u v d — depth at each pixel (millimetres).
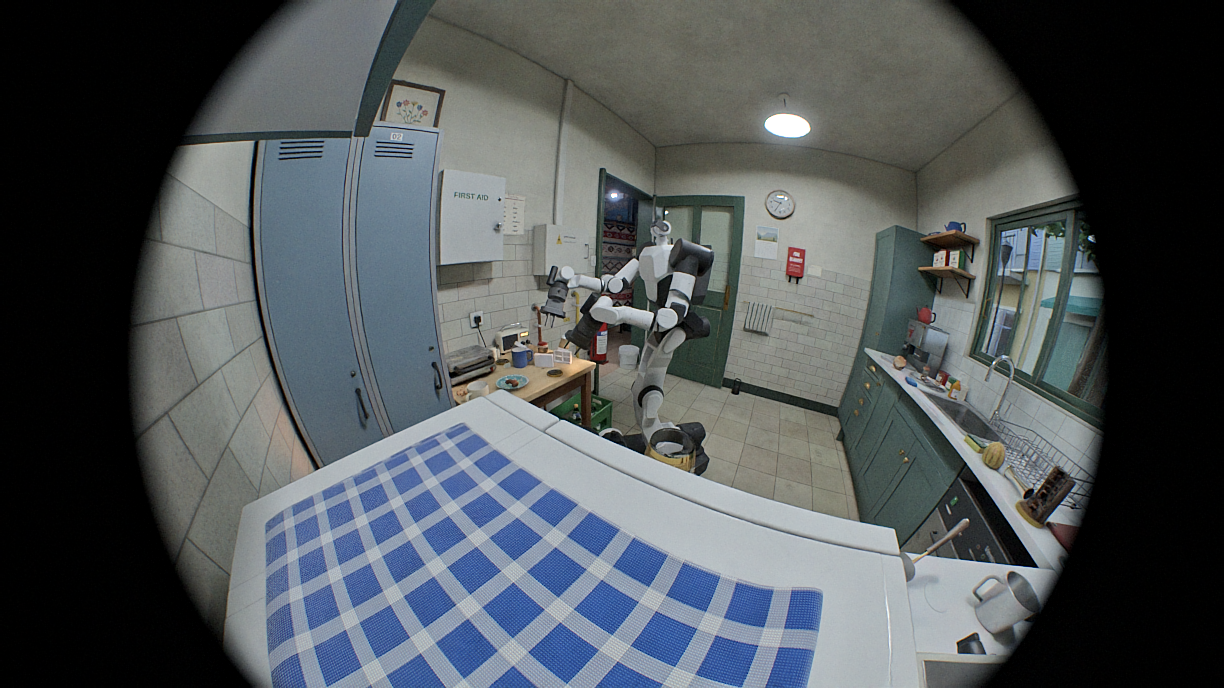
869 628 50
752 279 2425
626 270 1314
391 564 86
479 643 64
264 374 253
